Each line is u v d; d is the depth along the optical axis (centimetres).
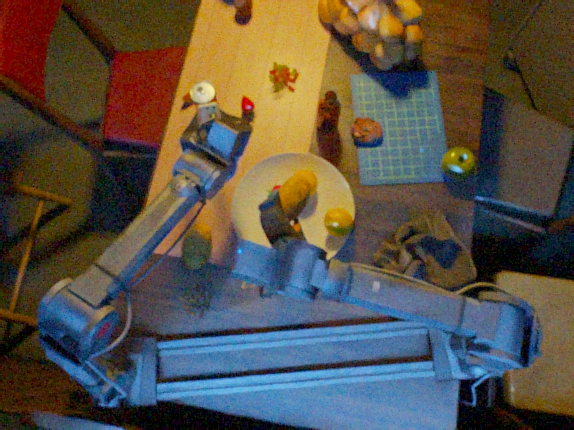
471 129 117.3
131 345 100.2
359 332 101.9
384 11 107.5
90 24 146.2
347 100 119.5
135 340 100.5
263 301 106.2
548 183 144.0
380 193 112.9
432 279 105.8
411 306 60.7
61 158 195.8
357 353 103.2
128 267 66.1
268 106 118.9
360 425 99.3
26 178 193.5
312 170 111.9
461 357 95.6
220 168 75.9
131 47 209.8
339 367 102.4
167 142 116.4
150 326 104.8
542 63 175.2
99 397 84.1
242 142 79.9
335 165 114.8
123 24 213.0
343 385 101.4
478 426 168.2
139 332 104.5
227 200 112.4
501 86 204.2
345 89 120.3
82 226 188.1
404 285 61.5
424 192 112.9
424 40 124.1
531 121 149.5
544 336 132.0
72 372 69.0
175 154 115.5
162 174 114.2
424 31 124.8
